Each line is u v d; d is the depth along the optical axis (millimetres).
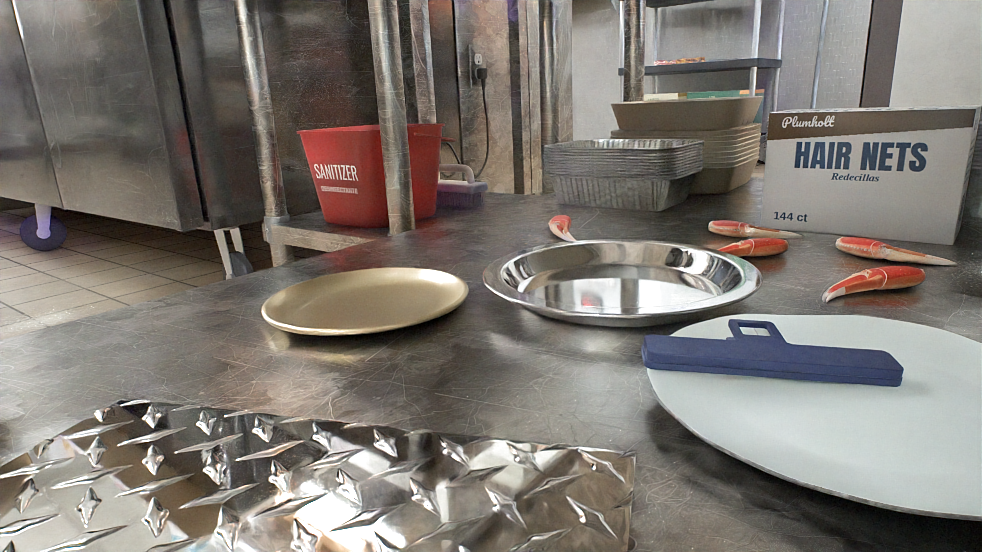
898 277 493
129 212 1269
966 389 322
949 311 449
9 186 1726
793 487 261
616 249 615
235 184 1218
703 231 738
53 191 1516
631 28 1190
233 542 242
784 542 230
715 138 946
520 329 454
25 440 330
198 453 307
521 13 1676
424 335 451
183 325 497
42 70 1363
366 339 449
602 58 3846
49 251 1990
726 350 341
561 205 958
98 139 1272
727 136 944
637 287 535
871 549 225
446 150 1686
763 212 736
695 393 326
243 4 1063
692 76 3538
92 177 1343
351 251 722
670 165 845
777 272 563
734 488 263
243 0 1061
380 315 496
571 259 610
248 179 1238
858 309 462
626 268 595
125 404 363
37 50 1352
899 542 228
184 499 271
